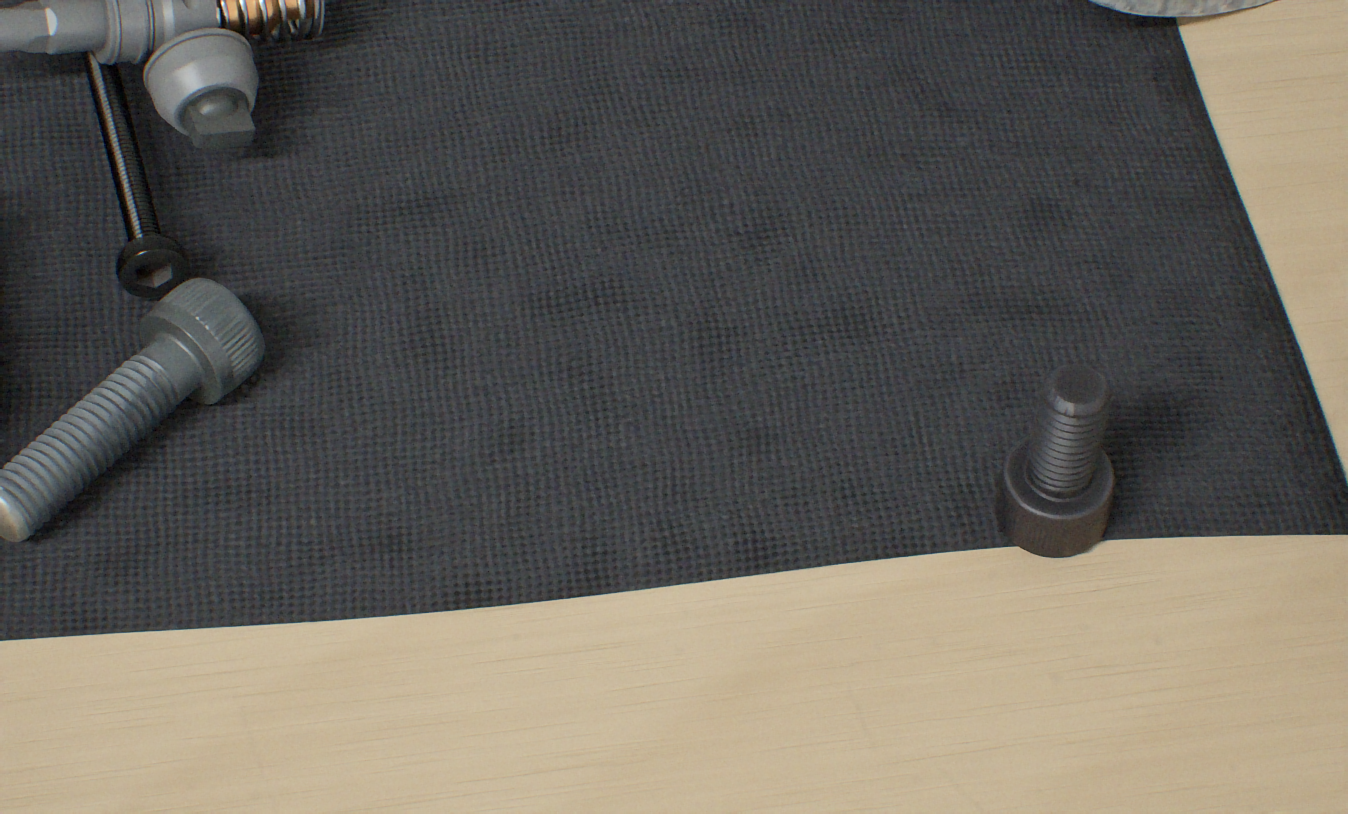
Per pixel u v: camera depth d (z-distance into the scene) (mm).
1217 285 468
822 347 459
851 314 462
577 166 476
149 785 416
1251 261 470
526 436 448
